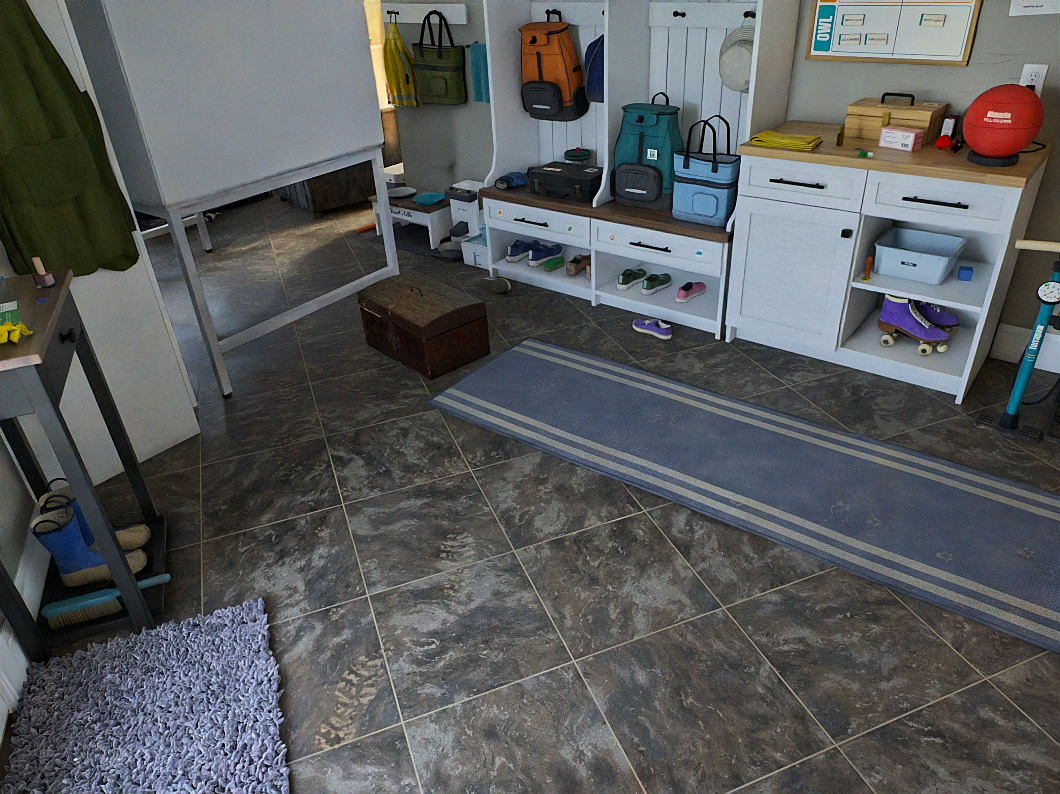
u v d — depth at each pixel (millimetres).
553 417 2666
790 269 2781
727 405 2681
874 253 2810
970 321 2887
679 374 2895
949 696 1641
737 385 2805
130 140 2413
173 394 2572
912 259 2616
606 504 2251
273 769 1545
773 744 1564
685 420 2612
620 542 2106
